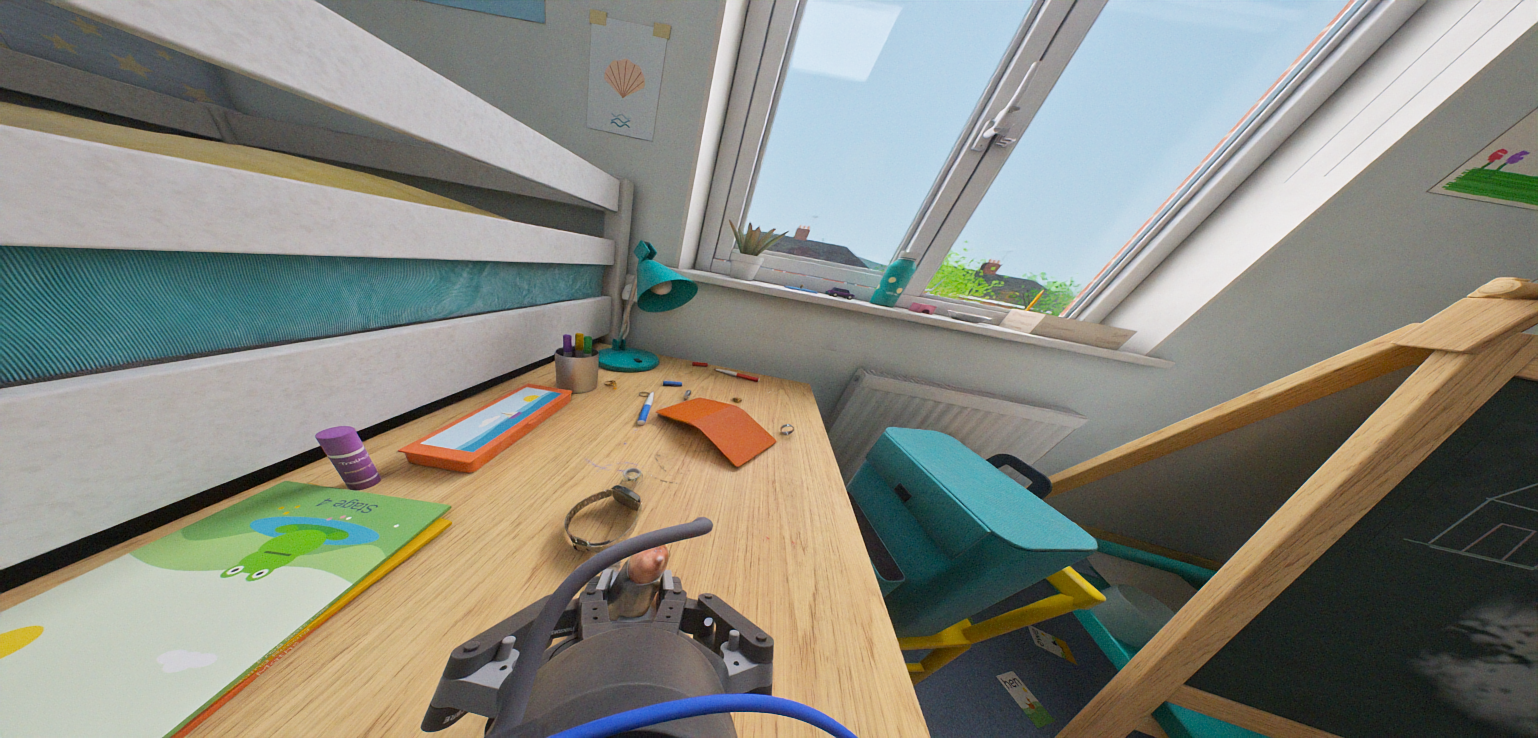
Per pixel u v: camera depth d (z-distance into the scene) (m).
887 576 0.475
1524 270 0.572
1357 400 0.368
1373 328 0.649
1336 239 0.583
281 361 0.247
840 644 0.237
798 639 0.235
